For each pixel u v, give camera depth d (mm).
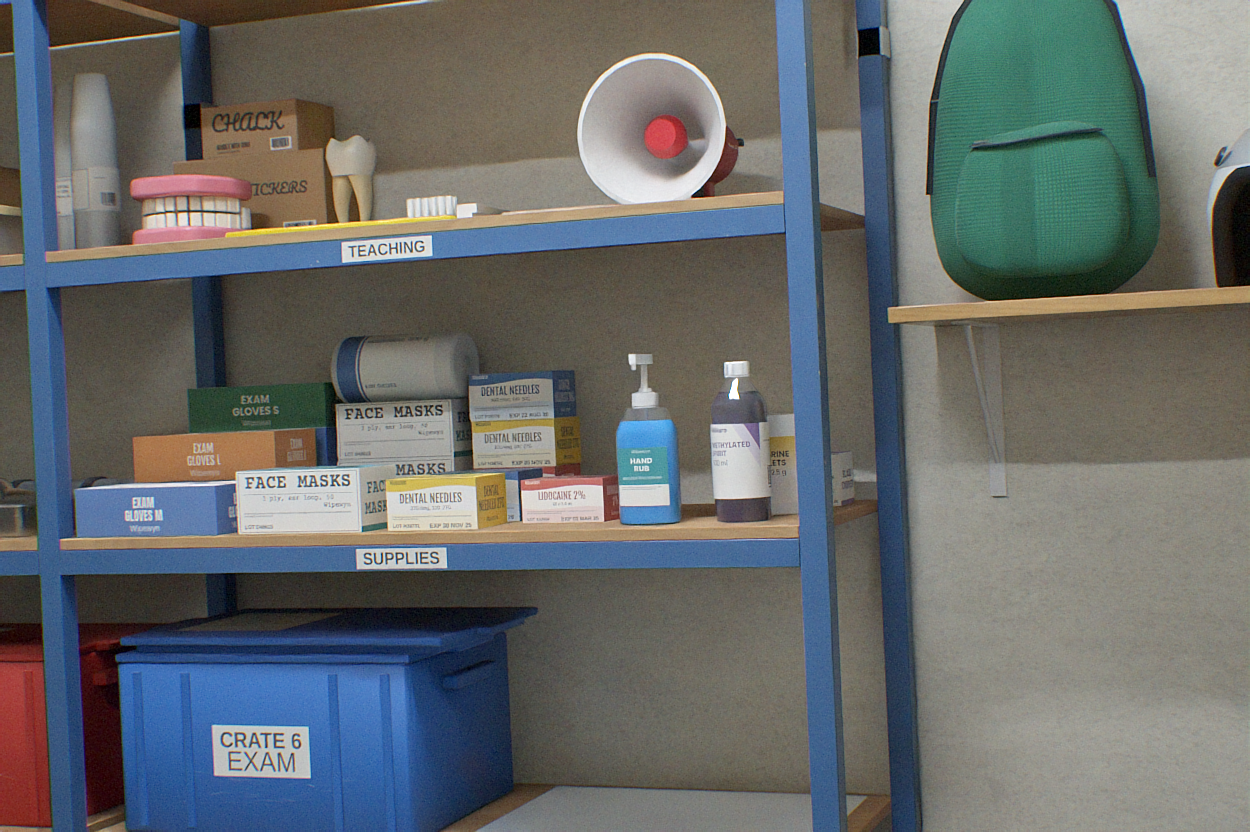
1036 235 2345
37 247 2650
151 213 2705
